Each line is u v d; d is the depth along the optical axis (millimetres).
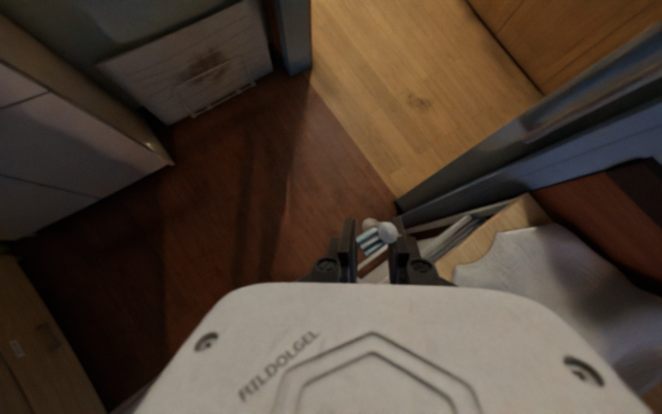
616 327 442
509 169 562
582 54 1356
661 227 404
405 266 115
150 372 1141
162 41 969
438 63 1569
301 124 1413
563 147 447
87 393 1045
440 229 1008
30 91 704
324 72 1484
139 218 1247
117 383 1126
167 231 1248
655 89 376
